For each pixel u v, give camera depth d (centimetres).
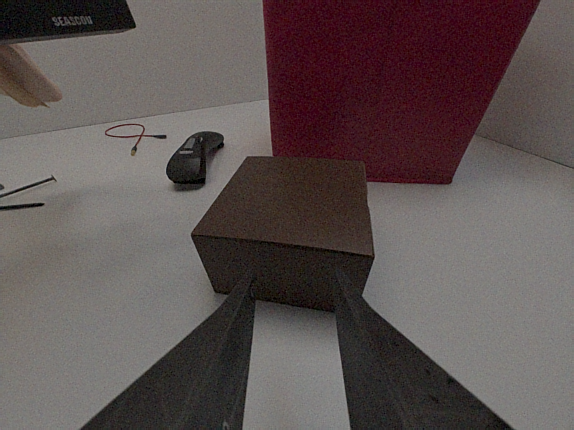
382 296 20.9
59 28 13.7
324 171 22.3
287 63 26.5
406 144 31.3
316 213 17.5
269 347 17.9
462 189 33.4
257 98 74.8
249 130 54.2
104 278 23.3
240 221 17.2
